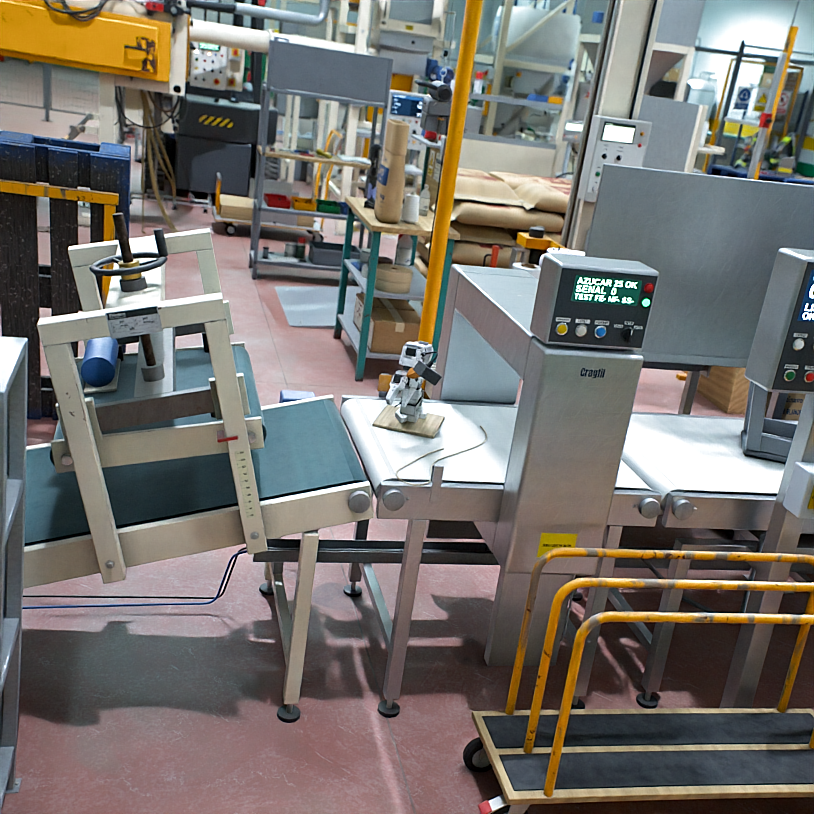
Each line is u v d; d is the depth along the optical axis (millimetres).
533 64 12928
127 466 2830
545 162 7824
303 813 2461
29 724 2633
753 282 3617
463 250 6537
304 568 2618
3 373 1880
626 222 3429
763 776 2610
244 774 2557
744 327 3674
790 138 12227
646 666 3057
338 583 3486
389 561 3264
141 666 2910
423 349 2884
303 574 2623
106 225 3985
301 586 2634
